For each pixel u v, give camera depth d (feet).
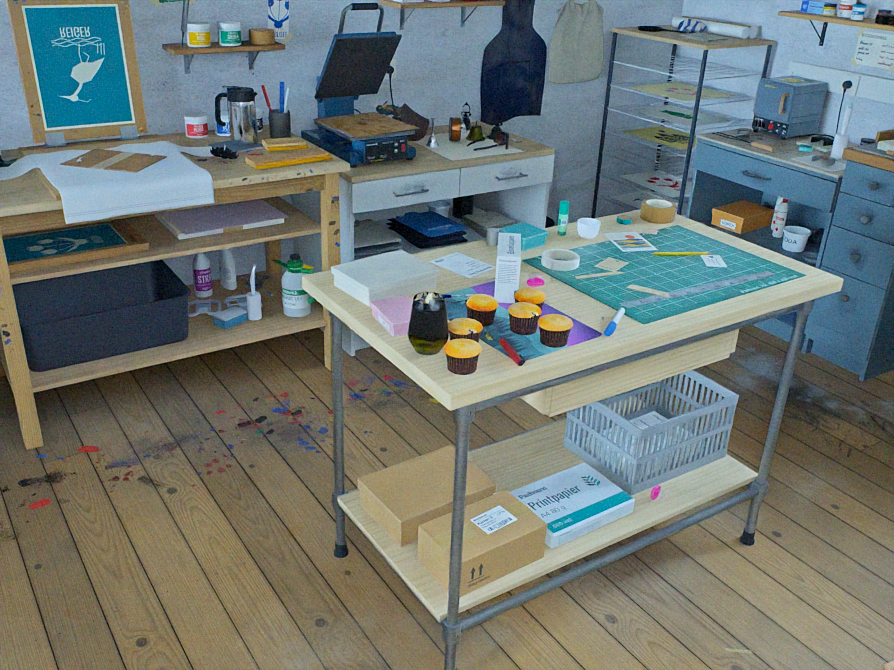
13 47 10.094
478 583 7.006
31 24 9.895
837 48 13.235
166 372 11.505
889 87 12.567
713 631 7.734
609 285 7.213
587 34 14.462
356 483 9.481
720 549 8.729
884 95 12.653
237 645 7.387
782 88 13.011
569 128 15.155
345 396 11.122
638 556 8.587
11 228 8.850
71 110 10.378
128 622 7.575
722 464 8.751
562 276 7.351
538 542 7.266
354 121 11.780
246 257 12.754
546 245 8.034
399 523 7.323
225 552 8.417
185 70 11.226
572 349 6.169
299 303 11.404
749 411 11.164
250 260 12.808
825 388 11.782
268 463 9.753
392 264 7.038
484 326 6.421
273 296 12.064
